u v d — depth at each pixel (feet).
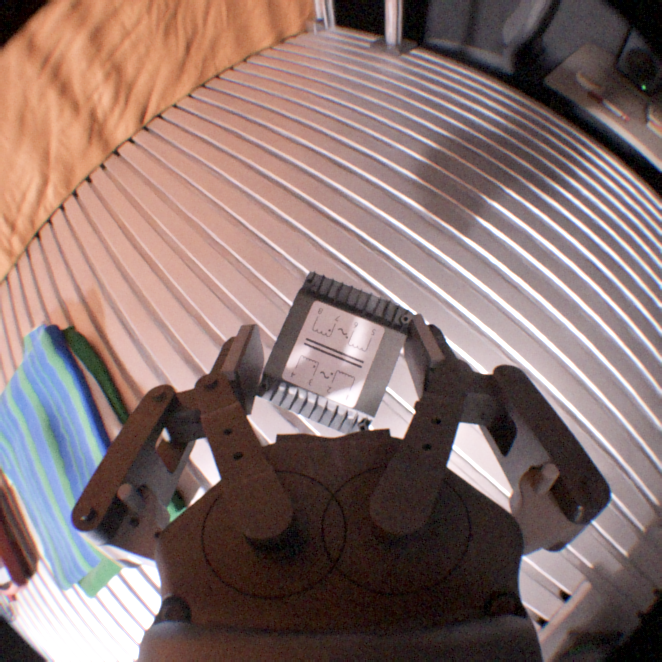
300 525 0.195
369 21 3.447
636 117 1.633
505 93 1.128
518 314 0.811
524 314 0.809
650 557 0.498
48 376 0.795
